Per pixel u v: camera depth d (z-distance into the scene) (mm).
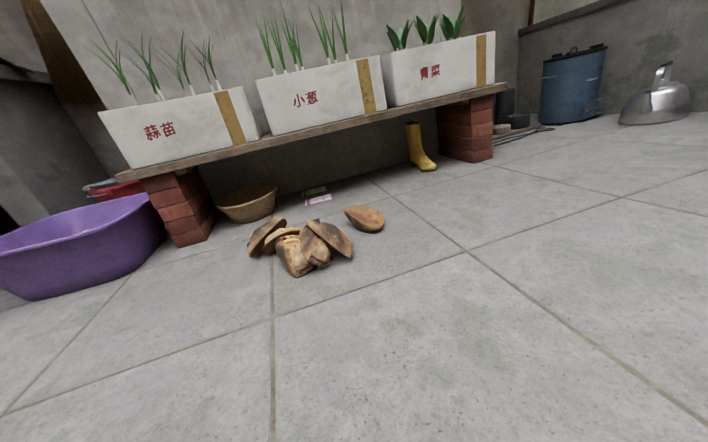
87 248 885
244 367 526
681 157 962
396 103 1151
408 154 1612
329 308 628
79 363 631
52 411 531
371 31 1328
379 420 396
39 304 922
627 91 1583
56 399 554
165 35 1135
